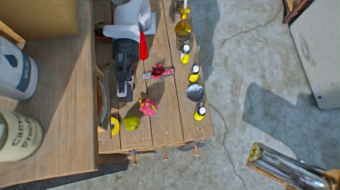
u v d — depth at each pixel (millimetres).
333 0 1579
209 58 2001
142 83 1012
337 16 1555
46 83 362
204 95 991
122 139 931
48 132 336
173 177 1683
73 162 322
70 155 326
